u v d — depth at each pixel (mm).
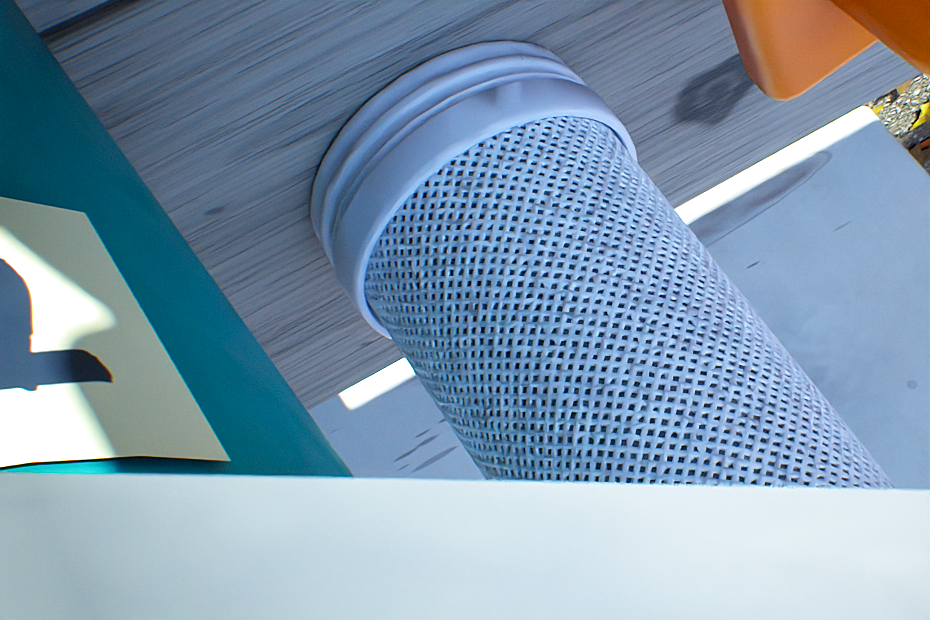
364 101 379
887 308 1925
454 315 360
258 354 250
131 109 344
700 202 2003
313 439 239
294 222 395
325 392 448
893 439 1844
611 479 335
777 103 468
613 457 336
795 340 1908
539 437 346
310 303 419
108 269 221
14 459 188
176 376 214
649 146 450
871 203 1995
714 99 451
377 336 443
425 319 366
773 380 347
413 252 367
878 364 1890
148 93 344
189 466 204
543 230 358
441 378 366
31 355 200
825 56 382
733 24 372
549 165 368
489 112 371
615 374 341
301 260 406
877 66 483
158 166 359
